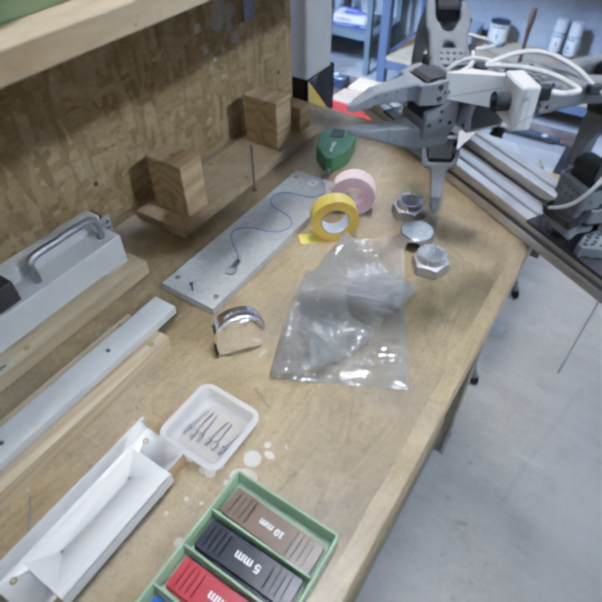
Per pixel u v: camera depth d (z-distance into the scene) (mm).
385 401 594
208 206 836
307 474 534
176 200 804
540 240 765
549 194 808
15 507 512
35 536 460
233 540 476
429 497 1415
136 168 834
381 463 542
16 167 663
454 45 698
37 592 438
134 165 828
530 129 1491
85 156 744
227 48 904
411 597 1246
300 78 1104
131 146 808
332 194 755
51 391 566
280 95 914
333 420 578
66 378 578
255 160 931
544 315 1876
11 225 688
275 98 905
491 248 779
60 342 652
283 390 605
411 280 732
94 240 693
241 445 557
